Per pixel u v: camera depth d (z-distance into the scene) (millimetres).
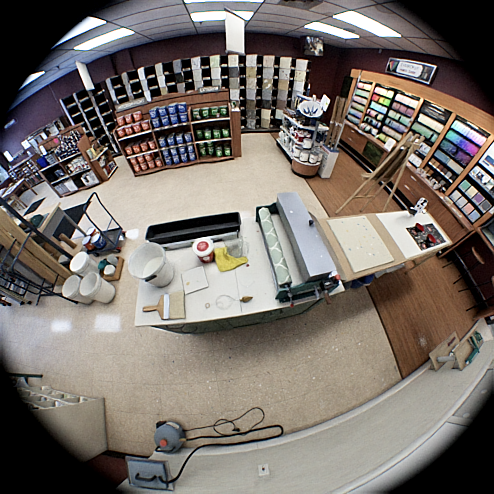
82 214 2542
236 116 2832
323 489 361
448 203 1809
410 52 1546
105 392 1046
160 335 1486
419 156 2285
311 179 3149
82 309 1521
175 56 2867
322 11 1229
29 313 1311
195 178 3090
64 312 1451
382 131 2962
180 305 833
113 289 1692
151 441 858
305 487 404
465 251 1796
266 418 1086
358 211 2656
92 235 1868
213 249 995
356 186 3127
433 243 1147
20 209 2859
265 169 3299
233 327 1445
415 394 834
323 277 783
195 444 905
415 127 2158
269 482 486
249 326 1601
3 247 881
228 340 1512
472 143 1268
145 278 738
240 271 986
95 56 1910
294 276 895
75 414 636
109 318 1516
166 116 2446
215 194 2784
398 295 1759
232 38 1469
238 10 1439
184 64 2908
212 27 2181
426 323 1502
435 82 1454
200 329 1232
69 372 1057
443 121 1580
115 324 1488
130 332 1462
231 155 3491
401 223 1337
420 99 1790
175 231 1148
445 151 1739
